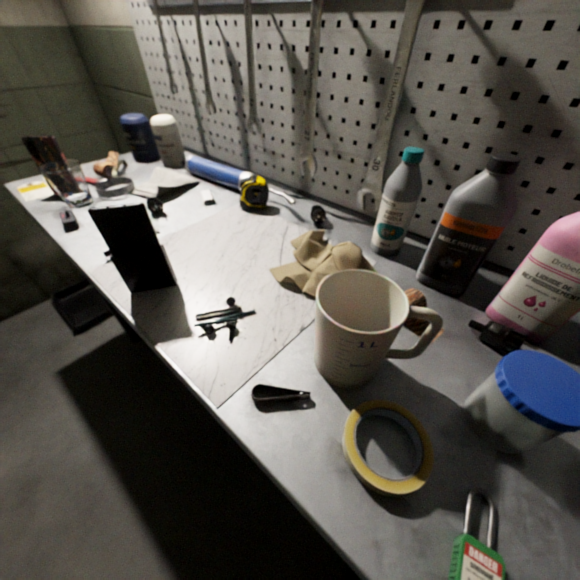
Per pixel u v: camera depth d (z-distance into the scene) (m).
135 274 0.492
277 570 0.863
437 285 0.523
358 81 0.550
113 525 0.937
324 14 0.527
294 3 0.552
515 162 0.370
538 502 0.296
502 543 0.273
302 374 0.403
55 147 0.728
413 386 0.391
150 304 0.499
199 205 0.775
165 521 0.946
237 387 0.386
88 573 0.855
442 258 0.486
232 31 0.677
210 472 1.050
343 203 0.731
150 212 0.744
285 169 0.802
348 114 0.598
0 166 1.279
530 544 0.272
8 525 0.936
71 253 0.610
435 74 0.466
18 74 1.189
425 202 0.589
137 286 0.511
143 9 0.838
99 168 0.876
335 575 0.856
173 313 0.484
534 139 0.429
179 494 1.000
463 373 0.406
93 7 1.034
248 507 0.974
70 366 1.369
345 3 0.496
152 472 1.048
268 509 0.971
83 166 0.978
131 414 1.203
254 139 0.820
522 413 0.274
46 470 1.051
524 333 0.441
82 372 1.346
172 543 0.906
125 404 1.234
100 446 1.112
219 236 0.659
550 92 0.393
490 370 0.410
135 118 0.919
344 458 0.325
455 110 0.474
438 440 0.340
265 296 0.515
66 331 1.524
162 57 0.896
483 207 0.406
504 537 0.276
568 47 0.362
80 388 1.287
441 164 0.531
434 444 0.337
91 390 1.280
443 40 0.437
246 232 0.673
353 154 0.639
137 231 0.447
